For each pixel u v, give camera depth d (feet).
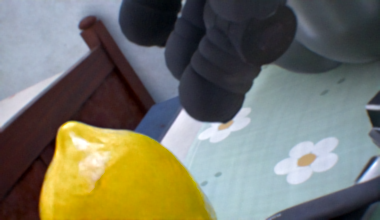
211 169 1.186
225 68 0.469
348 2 1.021
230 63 0.467
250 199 1.031
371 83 1.136
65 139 0.794
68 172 0.769
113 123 7.265
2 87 8.557
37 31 7.911
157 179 0.771
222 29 0.469
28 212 5.992
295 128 1.149
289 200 0.970
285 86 1.322
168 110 6.810
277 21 0.461
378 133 0.887
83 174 0.759
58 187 0.768
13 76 8.398
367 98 1.100
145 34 0.556
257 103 1.324
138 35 0.558
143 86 7.737
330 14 1.040
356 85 1.161
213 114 0.482
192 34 0.520
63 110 6.654
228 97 0.477
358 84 1.160
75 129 0.798
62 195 0.761
